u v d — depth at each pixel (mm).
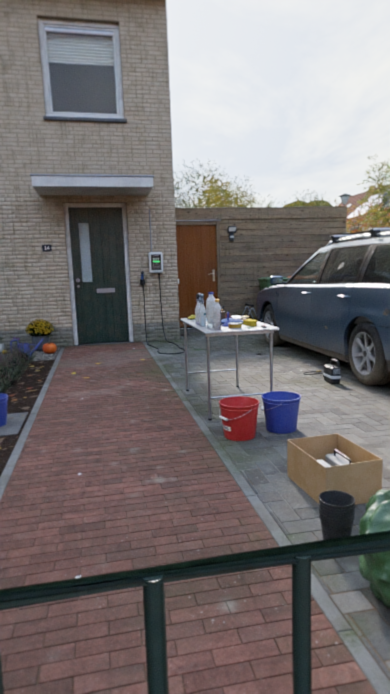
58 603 1821
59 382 5472
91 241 8102
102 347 7930
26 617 1752
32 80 7475
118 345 8091
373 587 1775
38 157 7648
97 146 7791
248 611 1745
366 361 4848
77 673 1504
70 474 2960
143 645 1604
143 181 7194
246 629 1656
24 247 7808
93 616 1742
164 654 320
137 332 8369
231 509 2465
